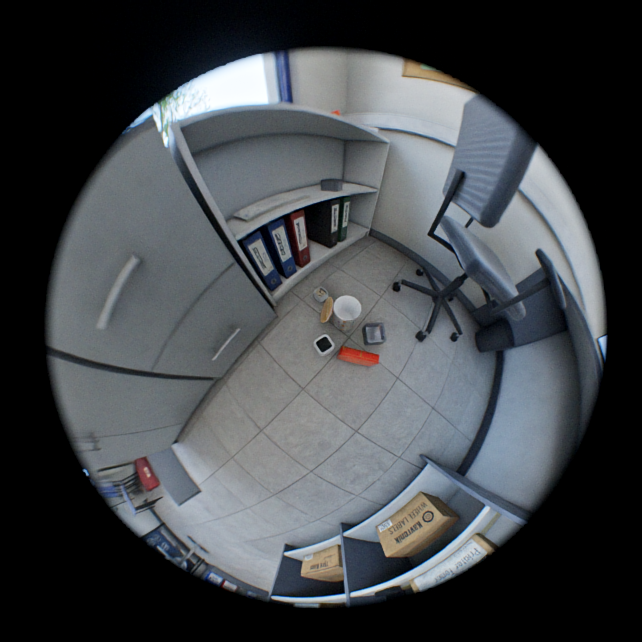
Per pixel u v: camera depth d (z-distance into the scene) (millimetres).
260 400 501
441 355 558
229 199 286
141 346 110
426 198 388
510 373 309
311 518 212
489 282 175
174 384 241
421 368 541
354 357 461
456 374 508
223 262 235
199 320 262
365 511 228
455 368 522
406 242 754
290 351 588
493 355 516
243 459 366
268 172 291
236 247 289
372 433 441
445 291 501
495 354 516
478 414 376
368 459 387
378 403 495
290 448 417
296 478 346
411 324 630
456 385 484
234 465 340
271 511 217
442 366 535
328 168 433
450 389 481
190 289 195
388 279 742
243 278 321
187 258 149
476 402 414
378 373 545
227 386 515
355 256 816
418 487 215
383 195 556
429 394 487
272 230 361
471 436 325
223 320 347
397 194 490
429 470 250
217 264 224
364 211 727
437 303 543
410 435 416
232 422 445
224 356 441
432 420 430
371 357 461
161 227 65
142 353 115
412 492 207
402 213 586
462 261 229
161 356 175
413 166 264
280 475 348
